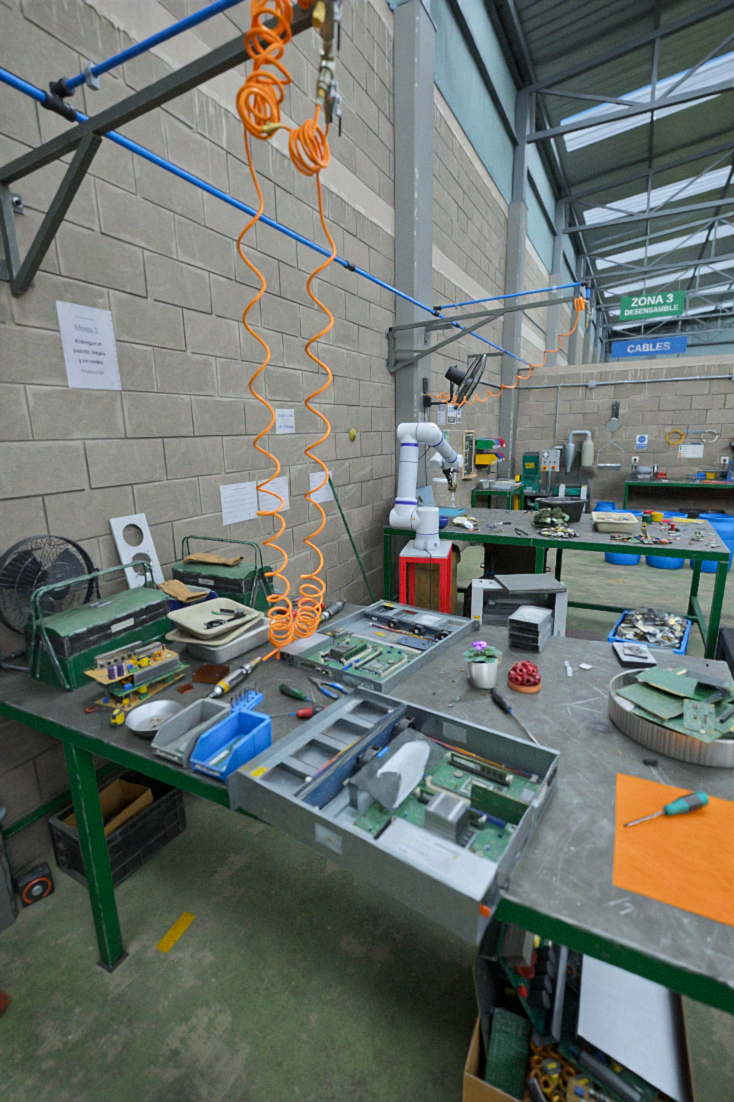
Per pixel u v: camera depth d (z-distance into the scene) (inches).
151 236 88.95
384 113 157.64
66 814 79.02
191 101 93.72
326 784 42.69
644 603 190.06
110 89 80.05
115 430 86.34
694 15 246.56
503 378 316.63
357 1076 52.70
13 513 73.07
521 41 251.71
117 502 87.81
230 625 70.53
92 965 64.29
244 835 84.53
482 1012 47.89
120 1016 58.59
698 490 295.04
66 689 63.48
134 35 82.60
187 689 62.74
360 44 142.14
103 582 86.77
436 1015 58.03
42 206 72.82
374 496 175.66
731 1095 50.60
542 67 279.24
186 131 93.59
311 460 139.38
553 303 148.82
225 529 111.93
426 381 184.74
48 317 74.93
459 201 223.40
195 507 103.65
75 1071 53.60
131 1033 56.90
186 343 97.86
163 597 75.06
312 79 124.63
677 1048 45.86
